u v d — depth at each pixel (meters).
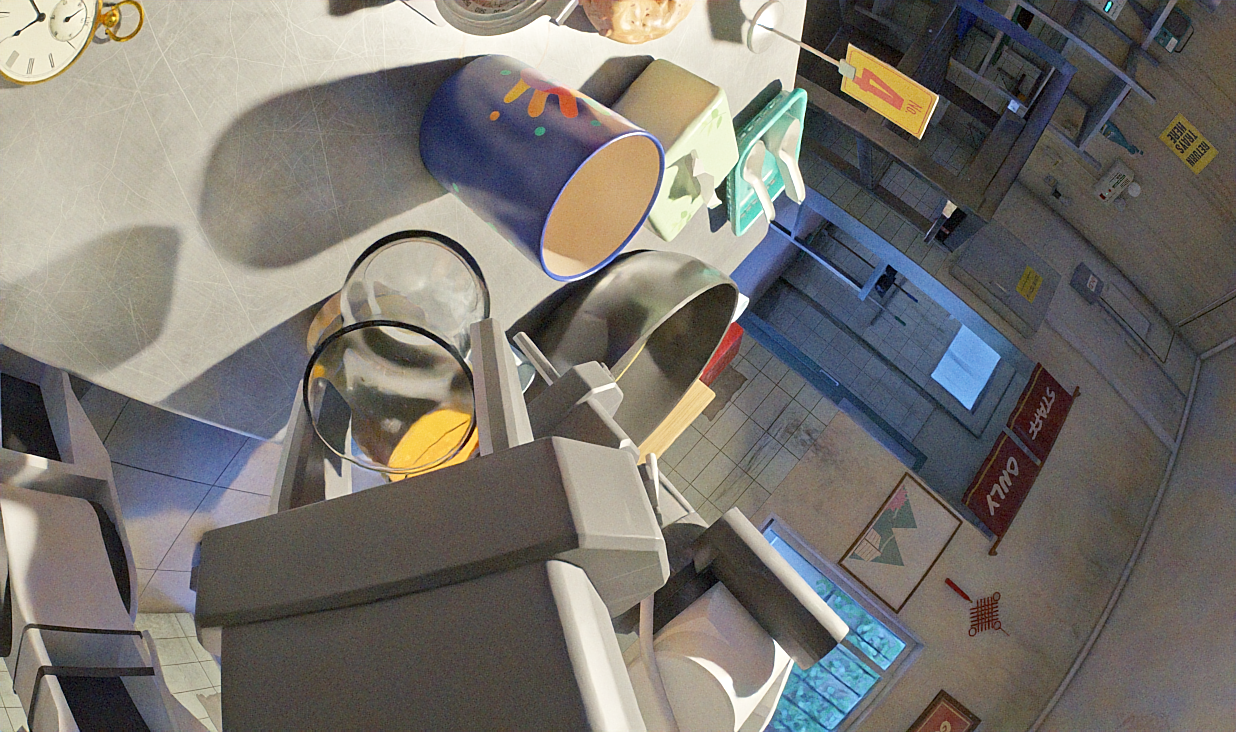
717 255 0.742
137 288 0.160
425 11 0.193
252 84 0.155
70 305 0.132
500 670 0.074
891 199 1.802
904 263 2.545
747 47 0.419
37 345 0.123
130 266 0.152
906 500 2.103
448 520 0.092
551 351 0.452
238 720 0.065
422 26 0.199
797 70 1.781
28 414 0.281
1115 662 1.442
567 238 0.276
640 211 0.270
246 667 0.073
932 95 0.337
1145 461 1.936
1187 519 1.539
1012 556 1.936
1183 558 1.418
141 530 0.939
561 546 0.088
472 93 0.221
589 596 0.090
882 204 2.614
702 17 0.345
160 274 0.167
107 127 0.113
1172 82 1.316
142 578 1.002
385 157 0.235
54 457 0.281
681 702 0.221
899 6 2.326
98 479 0.304
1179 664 1.048
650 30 0.275
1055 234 2.439
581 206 0.284
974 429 4.342
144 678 0.217
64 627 0.173
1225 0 0.792
